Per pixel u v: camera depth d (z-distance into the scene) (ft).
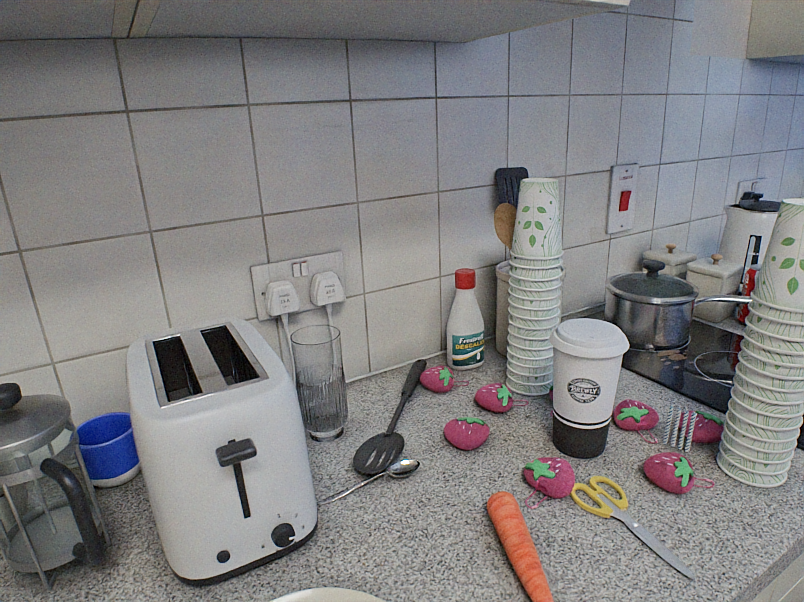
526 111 3.020
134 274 2.213
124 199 2.112
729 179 4.300
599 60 3.195
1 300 1.986
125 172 2.086
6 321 2.014
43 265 2.028
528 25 2.218
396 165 2.698
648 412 2.328
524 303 2.535
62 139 1.943
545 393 2.682
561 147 3.236
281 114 2.335
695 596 1.516
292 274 2.555
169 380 2.086
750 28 3.911
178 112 2.122
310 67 2.339
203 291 2.383
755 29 3.881
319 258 2.603
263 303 2.521
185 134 2.160
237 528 1.611
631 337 3.110
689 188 4.040
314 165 2.479
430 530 1.842
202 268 2.352
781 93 4.369
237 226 2.378
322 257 2.609
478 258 3.149
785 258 1.696
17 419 1.508
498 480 2.078
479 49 2.748
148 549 1.798
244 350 1.885
